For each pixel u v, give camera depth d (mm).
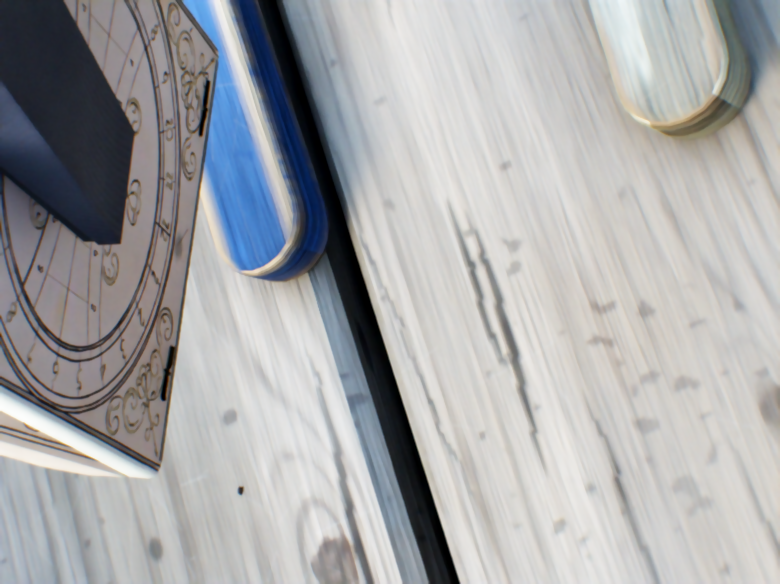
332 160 289
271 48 296
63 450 214
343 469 279
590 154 261
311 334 286
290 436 286
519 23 271
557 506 257
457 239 273
